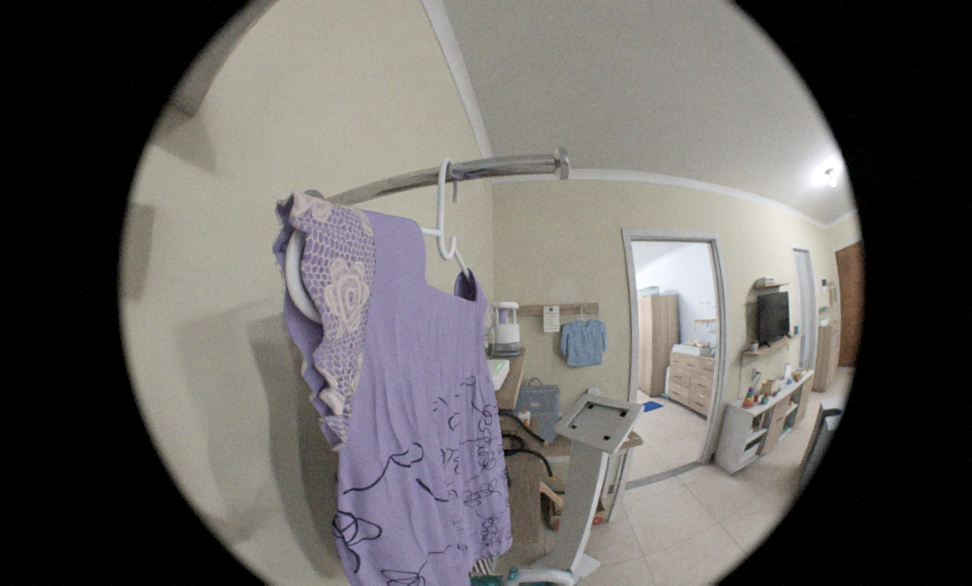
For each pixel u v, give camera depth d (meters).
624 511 0.943
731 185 1.274
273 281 0.185
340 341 0.069
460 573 0.062
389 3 0.234
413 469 0.082
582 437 0.684
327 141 0.244
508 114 1.100
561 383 1.460
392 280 0.095
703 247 2.561
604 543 0.689
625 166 1.474
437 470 0.089
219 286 0.113
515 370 0.574
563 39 0.576
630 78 0.706
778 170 0.724
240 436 0.099
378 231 0.088
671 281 3.635
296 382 0.201
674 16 0.237
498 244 1.677
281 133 0.161
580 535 0.559
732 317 1.242
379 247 0.086
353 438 0.066
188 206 0.065
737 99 0.464
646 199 1.528
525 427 0.816
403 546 0.054
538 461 0.632
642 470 1.384
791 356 0.915
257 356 0.153
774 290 1.121
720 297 1.323
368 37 0.239
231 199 0.118
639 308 3.937
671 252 3.516
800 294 1.100
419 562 0.054
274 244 0.054
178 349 0.055
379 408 0.078
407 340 0.103
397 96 0.406
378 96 0.338
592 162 1.494
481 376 0.240
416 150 0.535
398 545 0.053
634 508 0.936
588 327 1.438
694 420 1.915
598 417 0.755
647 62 0.569
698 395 2.019
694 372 2.215
